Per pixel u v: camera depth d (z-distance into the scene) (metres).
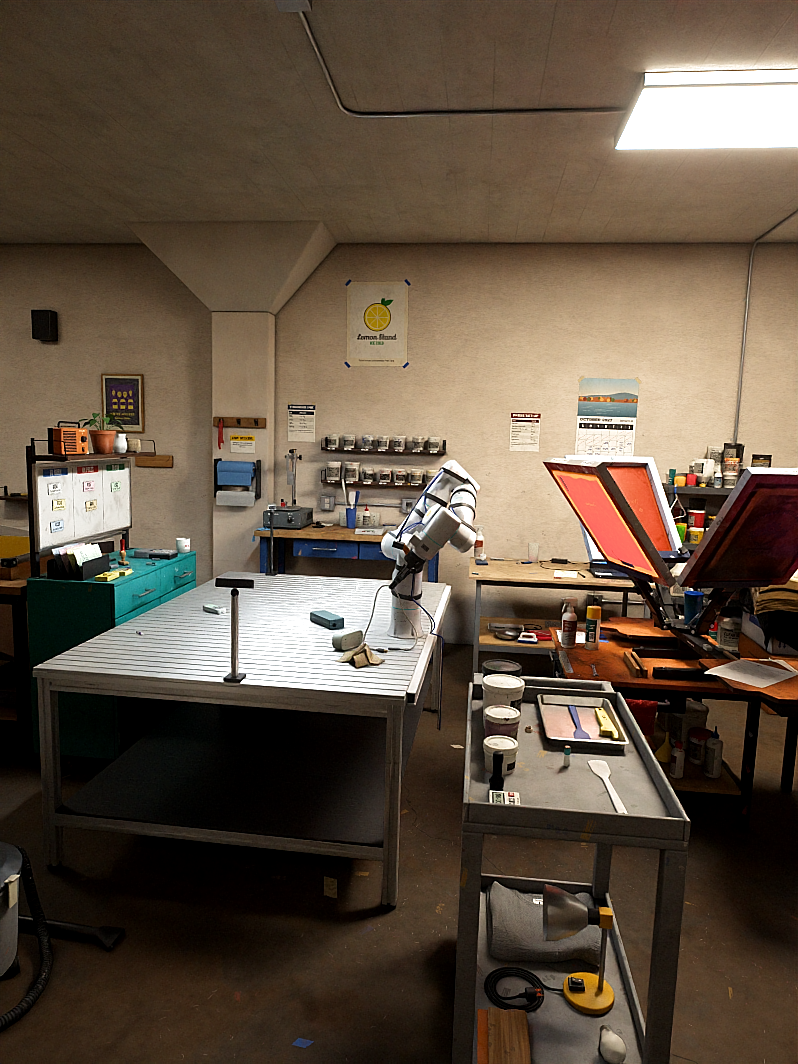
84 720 3.358
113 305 5.617
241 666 2.596
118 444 3.818
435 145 3.505
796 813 3.187
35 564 3.318
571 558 5.467
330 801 2.708
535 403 5.351
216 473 5.463
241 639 2.932
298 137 3.456
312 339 5.477
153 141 3.553
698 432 5.246
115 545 5.872
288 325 5.484
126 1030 1.940
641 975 2.193
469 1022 1.584
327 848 2.472
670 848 1.482
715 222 4.598
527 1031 1.751
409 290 5.349
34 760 3.486
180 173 3.988
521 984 1.932
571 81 2.841
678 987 2.149
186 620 3.199
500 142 3.448
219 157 3.738
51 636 3.322
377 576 5.656
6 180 4.182
